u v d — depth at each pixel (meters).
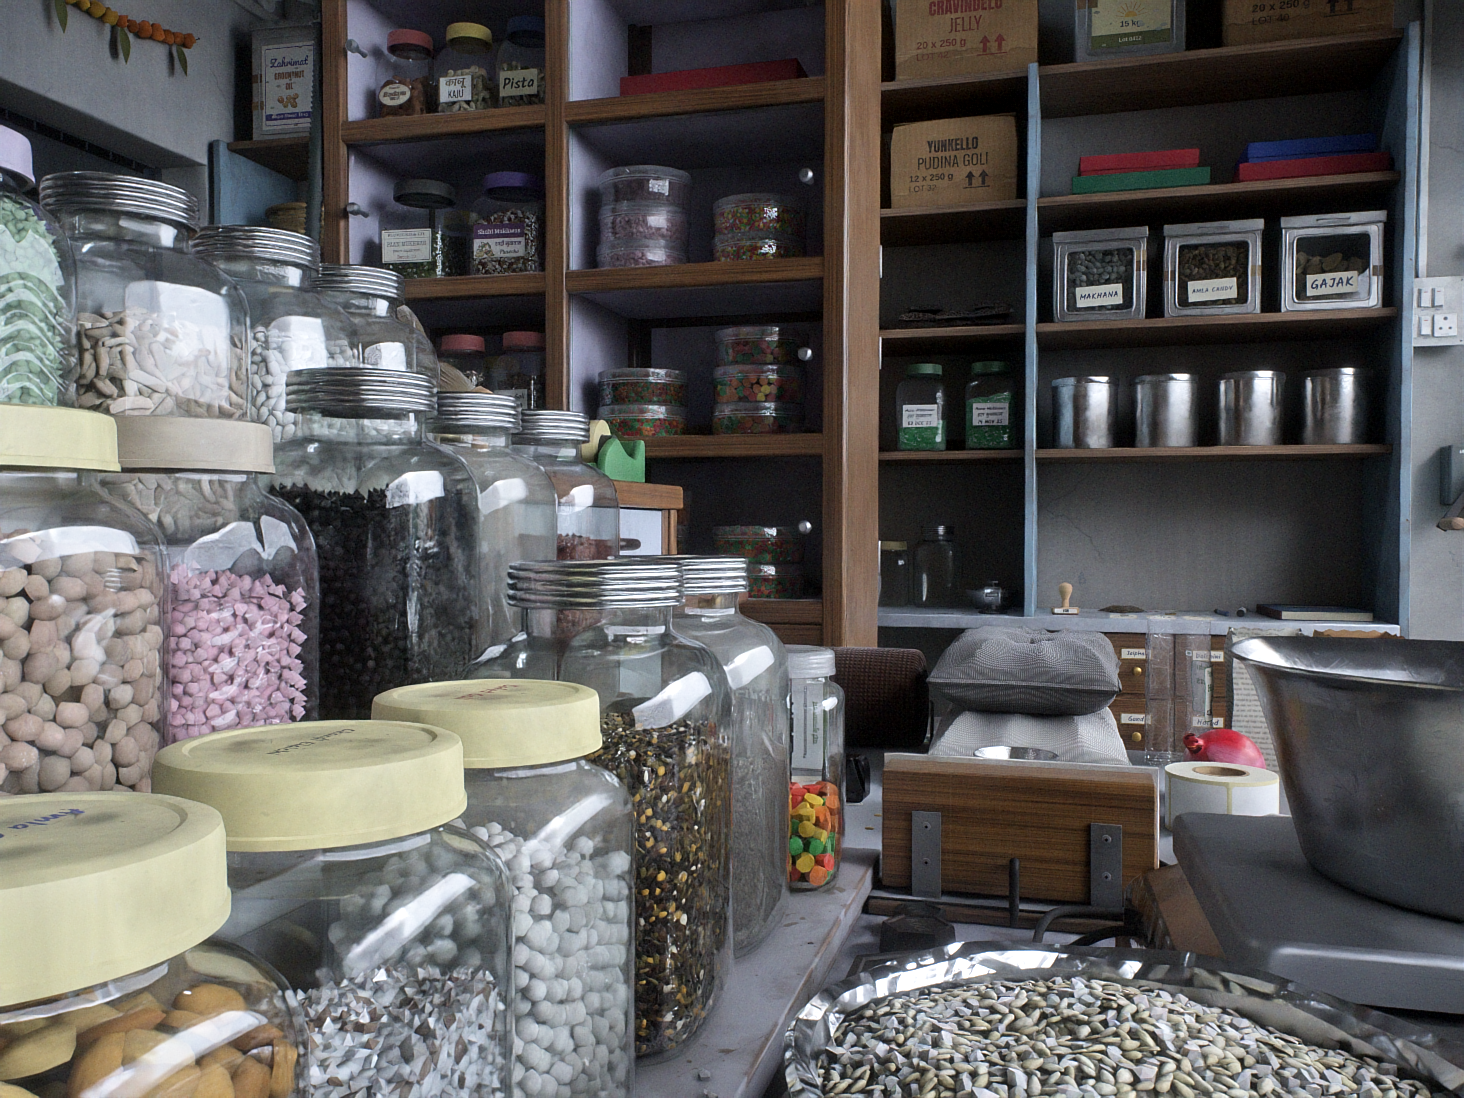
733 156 1.888
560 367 1.712
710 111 1.660
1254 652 0.652
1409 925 0.495
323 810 0.322
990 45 2.876
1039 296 3.140
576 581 0.556
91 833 0.257
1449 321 2.850
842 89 1.602
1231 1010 0.443
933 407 2.938
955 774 0.852
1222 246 2.764
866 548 1.777
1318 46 2.675
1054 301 2.852
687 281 1.663
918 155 2.928
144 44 3.175
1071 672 1.177
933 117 3.112
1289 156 2.753
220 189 3.384
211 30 3.417
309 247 0.846
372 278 0.940
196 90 3.357
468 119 1.748
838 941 0.744
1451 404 2.895
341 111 1.803
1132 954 0.469
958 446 3.078
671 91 1.668
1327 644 0.678
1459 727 0.479
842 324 1.605
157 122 3.216
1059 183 3.125
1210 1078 0.360
